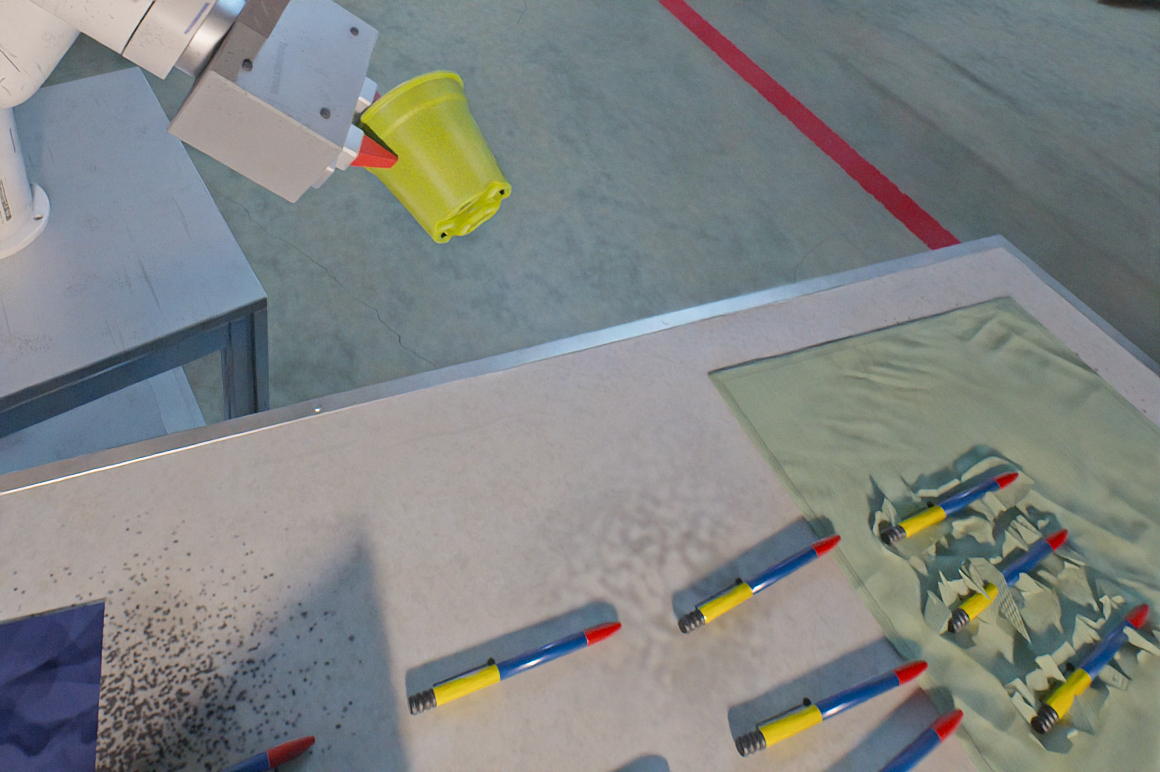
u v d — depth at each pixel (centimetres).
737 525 57.7
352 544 54.3
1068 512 60.6
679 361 68.9
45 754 43.8
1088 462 64.3
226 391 92.1
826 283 77.8
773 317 73.8
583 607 52.4
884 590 54.8
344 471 58.4
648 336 70.8
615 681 49.2
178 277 85.2
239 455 58.6
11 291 81.8
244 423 60.6
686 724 47.7
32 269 84.3
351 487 57.5
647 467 60.7
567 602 52.5
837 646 51.9
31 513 54.1
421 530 55.5
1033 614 54.4
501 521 56.4
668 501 58.7
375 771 44.6
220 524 54.6
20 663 47.1
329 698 47.1
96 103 107.9
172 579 51.6
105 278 84.2
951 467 62.8
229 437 59.7
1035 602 55.0
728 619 52.6
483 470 59.4
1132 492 62.5
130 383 80.1
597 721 47.4
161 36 47.2
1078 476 63.2
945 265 81.4
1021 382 70.1
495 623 51.2
